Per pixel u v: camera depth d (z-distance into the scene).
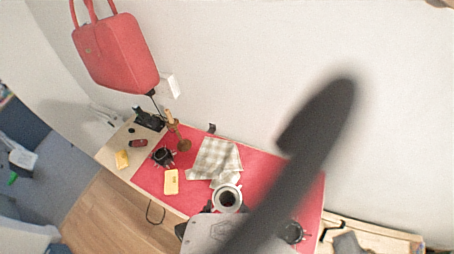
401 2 0.097
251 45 0.265
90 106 0.916
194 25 0.275
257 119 0.427
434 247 0.549
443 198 0.254
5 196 0.925
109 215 1.120
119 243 0.977
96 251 0.912
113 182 1.324
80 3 0.303
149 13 0.283
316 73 0.251
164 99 0.557
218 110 0.471
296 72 0.269
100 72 0.327
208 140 0.535
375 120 0.253
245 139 0.539
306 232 0.333
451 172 0.190
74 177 1.351
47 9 0.358
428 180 0.259
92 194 1.238
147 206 1.183
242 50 0.282
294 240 0.294
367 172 0.381
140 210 1.160
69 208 1.127
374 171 0.362
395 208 0.448
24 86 0.553
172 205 0.400
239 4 0.212
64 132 0.914
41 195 1.181
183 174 0.459
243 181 0.436
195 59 0.347
